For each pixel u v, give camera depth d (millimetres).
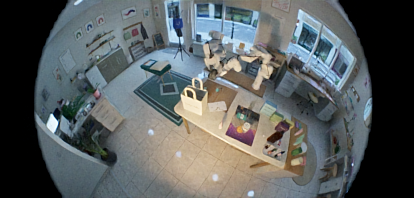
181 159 1407
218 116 1019
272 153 754
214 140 1602
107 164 1106
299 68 1745
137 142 1526
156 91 2280
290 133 884
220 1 1876
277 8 1217
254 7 1592
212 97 1169
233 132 908
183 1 2184
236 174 1252
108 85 2548
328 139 1271
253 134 887
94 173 775
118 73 2860
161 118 1846
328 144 1187
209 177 1243
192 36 3144
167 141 1578
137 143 1515
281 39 1725
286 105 2030
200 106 906
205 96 914
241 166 1323
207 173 1281
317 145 1284
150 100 2112
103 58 2040
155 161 1357
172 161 1380
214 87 1271
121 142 1487
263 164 953
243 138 868
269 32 1791
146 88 2354
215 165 1354
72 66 1214
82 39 1164
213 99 1151
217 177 1240
